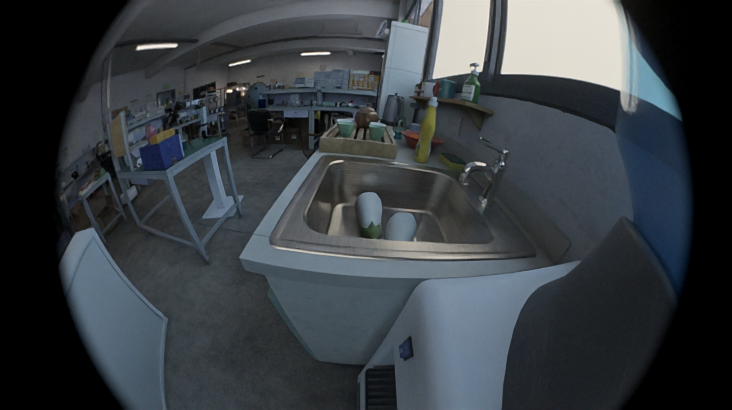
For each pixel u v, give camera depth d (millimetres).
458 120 730
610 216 133
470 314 113
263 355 632
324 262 226
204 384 349
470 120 644
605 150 136
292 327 357
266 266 209
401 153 664
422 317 120
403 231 412
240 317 763
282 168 2418
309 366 652
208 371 424
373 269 227
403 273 227
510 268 244
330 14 2210
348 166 533
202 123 1027
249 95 5080
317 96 2960
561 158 253
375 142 559
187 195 1573
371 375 302
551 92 244
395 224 425
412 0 1532
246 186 1914
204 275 892
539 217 312
